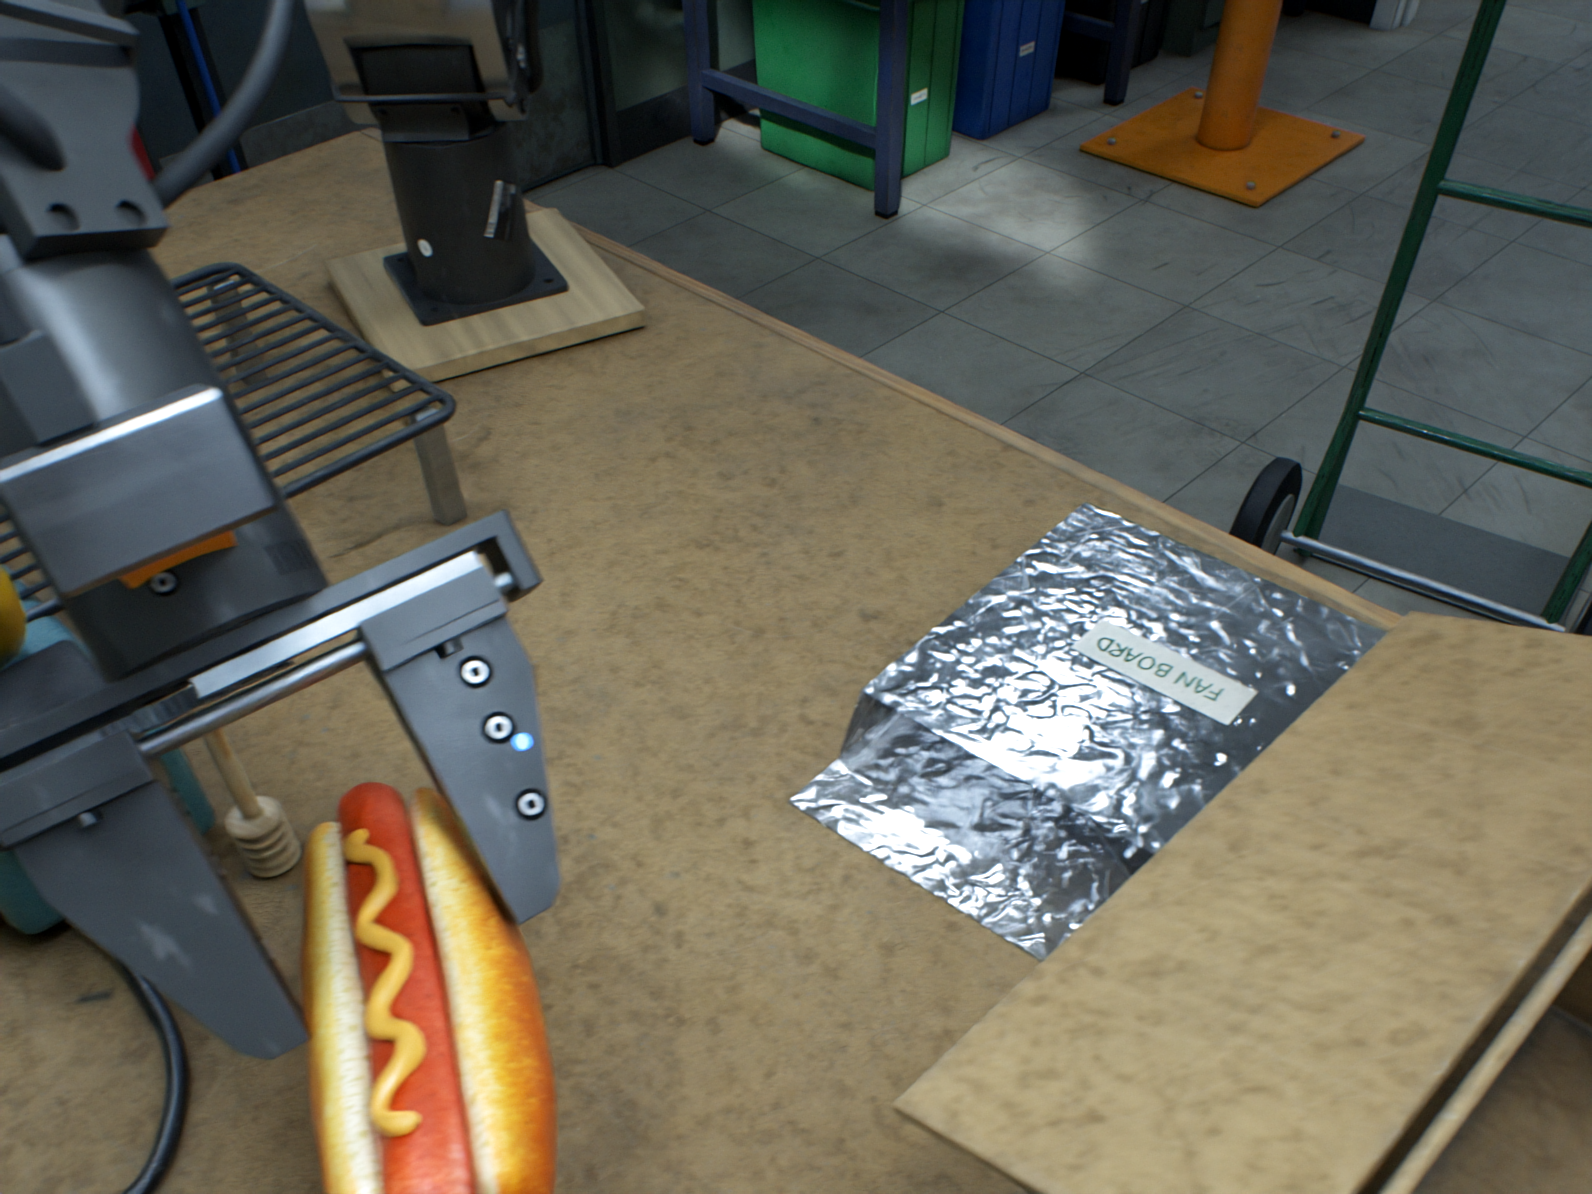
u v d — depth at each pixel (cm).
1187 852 33.3
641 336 75.6
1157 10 319.7
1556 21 339.9
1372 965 28.5
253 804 47.5
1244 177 280.0
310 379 61.5
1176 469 211.9
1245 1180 25.0
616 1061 43.7
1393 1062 26.2
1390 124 299.6
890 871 48.8
